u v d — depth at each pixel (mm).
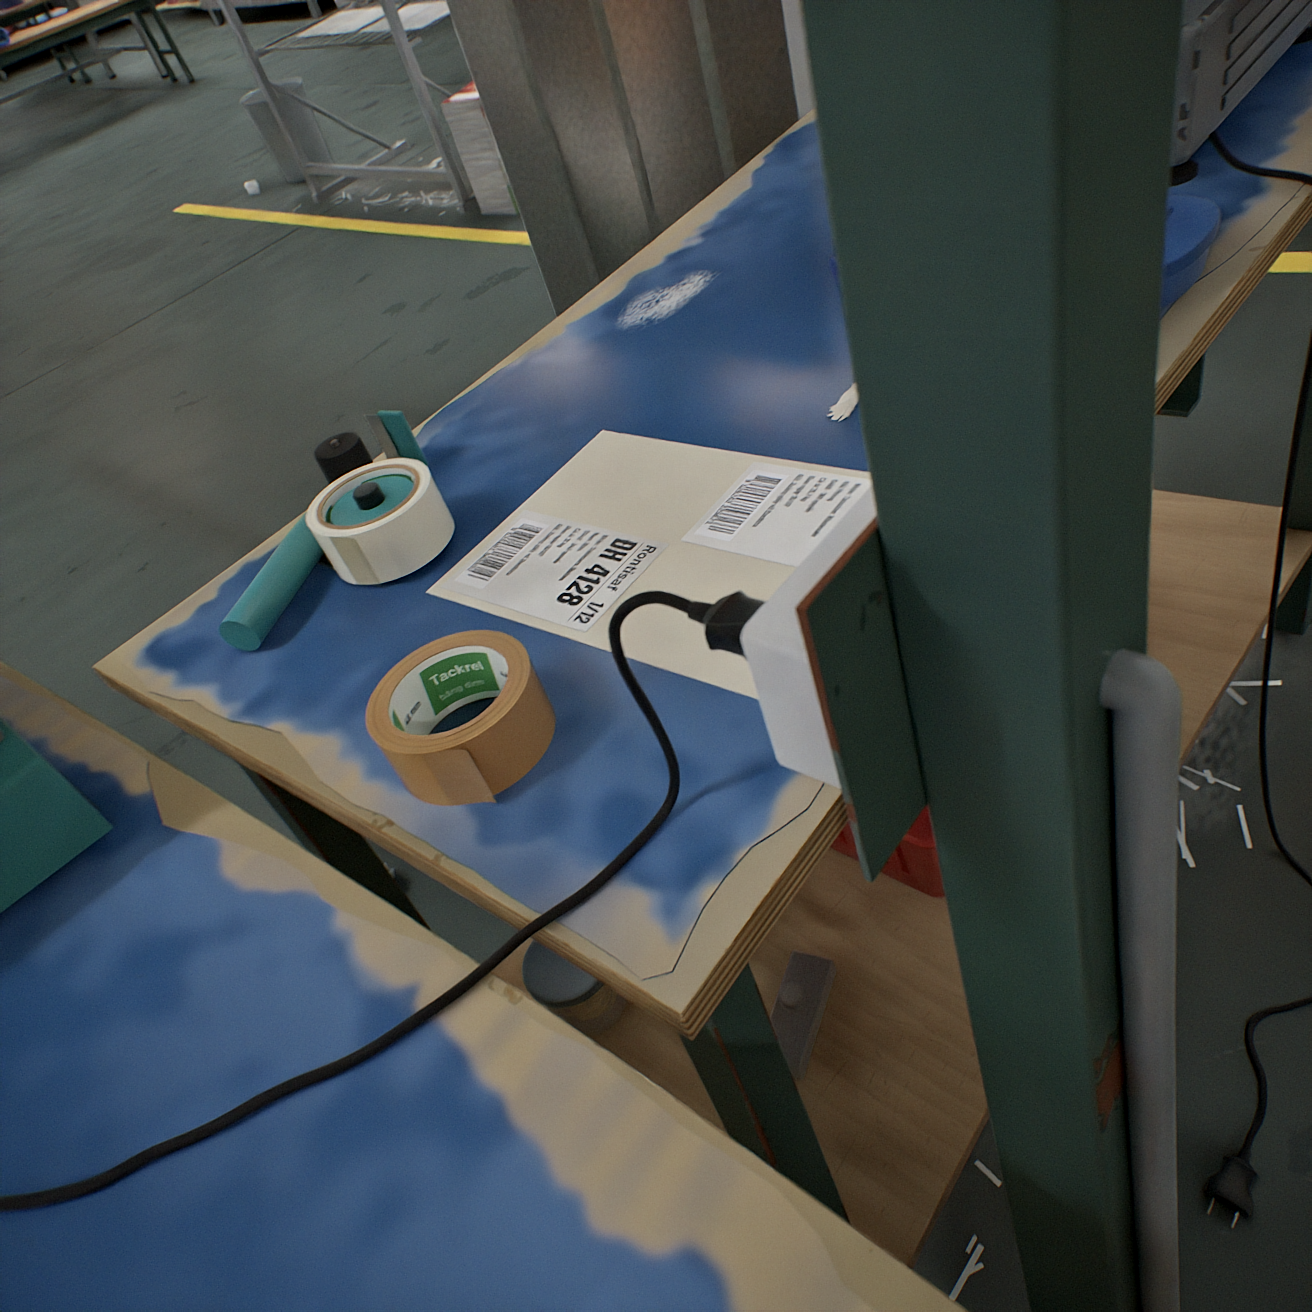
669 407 935
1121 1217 606
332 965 589
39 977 644
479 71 1741
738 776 607
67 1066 592
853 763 378
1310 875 1293
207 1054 571
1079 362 276
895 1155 1014
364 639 804
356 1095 529
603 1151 476
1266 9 952
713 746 629
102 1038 598
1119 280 280
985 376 283
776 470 818
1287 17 992
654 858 581
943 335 282
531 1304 442
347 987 576
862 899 1210
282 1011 577
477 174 3710
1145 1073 507
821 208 1145
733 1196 449
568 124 1693
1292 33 1012
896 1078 1062
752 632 377
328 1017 566
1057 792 377
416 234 3841
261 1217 500
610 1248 448
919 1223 972
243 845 678
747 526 776
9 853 672
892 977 1136
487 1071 518
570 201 1790
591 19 1548
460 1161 491
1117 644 362
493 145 3584
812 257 1069
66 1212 531
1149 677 354
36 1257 519
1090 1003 459
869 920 1189
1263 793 1322
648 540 797
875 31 245
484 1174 484
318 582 879
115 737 797
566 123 1694
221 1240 498
